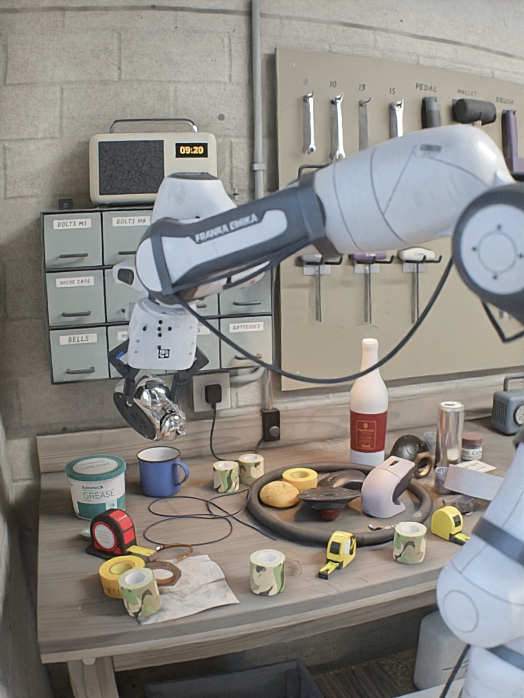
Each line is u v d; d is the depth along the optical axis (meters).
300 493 1.123
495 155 0.517
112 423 1.367
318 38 1.339
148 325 0.864
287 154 1.342
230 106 1.312
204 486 1.250
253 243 0.618
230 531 1.047
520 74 1.527
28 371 1.287
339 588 0.864
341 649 1.700
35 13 1.138
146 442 1.375
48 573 0.901
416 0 1.393
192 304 0.897
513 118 1.468
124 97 1.238
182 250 0.664
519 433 0.529
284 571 0.861
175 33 1.240
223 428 1.426
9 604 0.985
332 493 1.105
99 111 1.228
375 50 1.387
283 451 1.446
